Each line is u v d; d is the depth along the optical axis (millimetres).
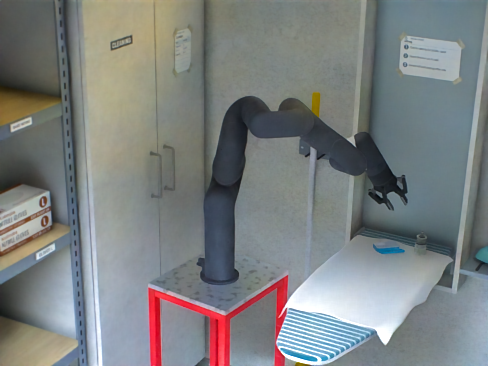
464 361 3658
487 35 3036
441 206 3445
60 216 3274
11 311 3557
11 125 2819
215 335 3487
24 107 2945
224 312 2969
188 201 3755
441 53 3230
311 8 3379
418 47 3256
